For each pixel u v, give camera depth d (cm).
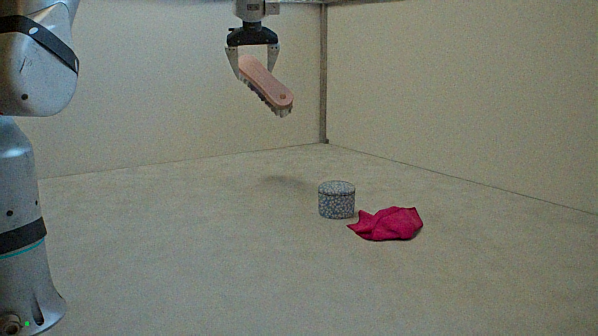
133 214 120.6
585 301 79.7
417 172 159.9
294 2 188.7
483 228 111.4
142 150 167.9
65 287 84.4
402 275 88.8
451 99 151.5
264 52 185.9
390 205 127.3
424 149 163.2
